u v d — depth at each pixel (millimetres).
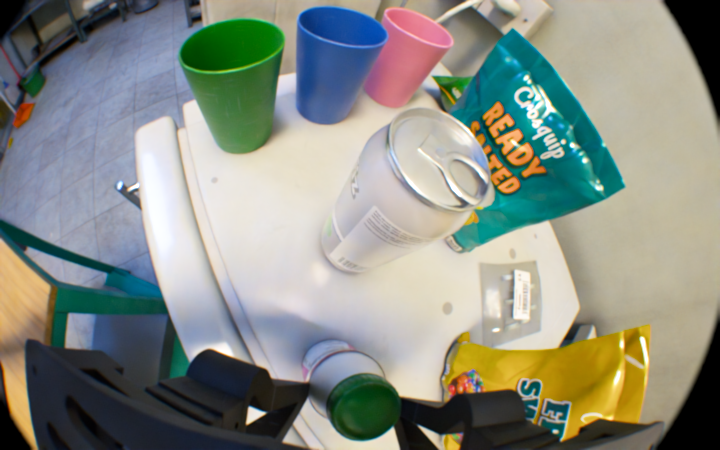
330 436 147
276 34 143
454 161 85
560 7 153
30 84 677
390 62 209
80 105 952
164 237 173
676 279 106
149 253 868
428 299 204
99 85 1035
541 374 97
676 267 107
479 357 151
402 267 208
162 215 177
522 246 252
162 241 171
